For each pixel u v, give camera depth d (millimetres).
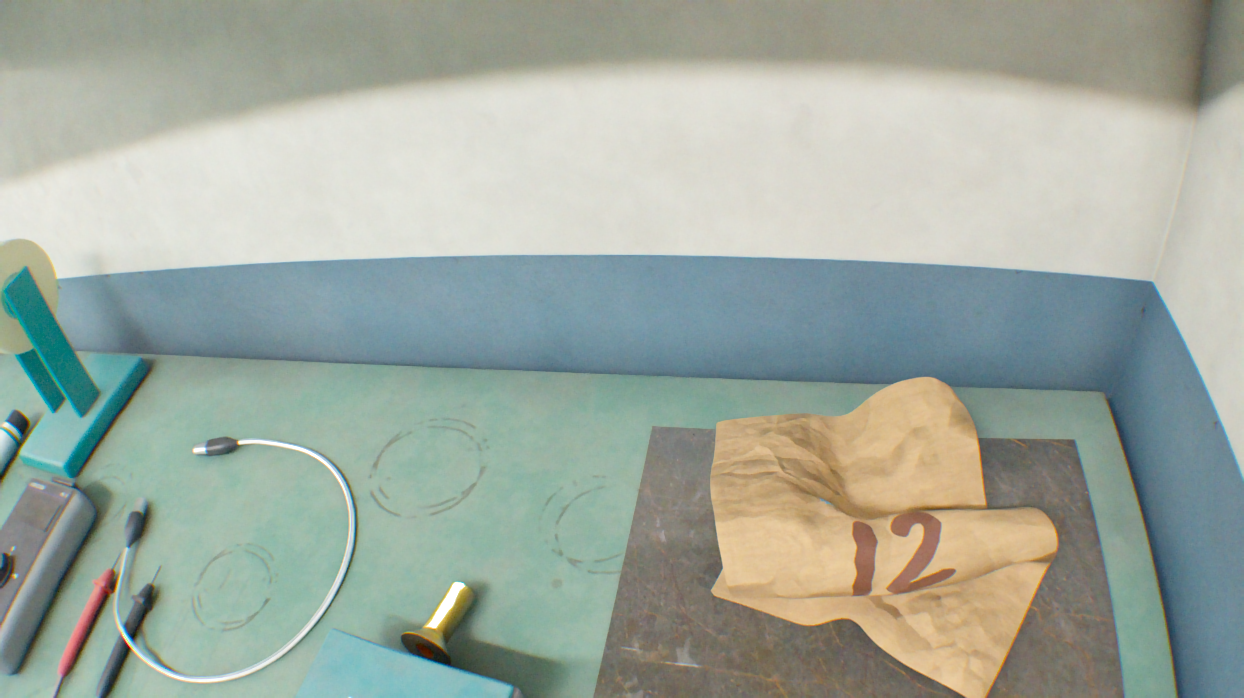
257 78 422
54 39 406
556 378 545
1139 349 418
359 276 527
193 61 416
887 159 394
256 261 536
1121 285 406
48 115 460
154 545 457
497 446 500
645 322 509
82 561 447
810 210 427
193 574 436
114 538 463
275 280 545
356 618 405
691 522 434
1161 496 369
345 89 421
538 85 403
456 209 473
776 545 363
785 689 346
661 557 418
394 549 443
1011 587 359
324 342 584
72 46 411
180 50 410
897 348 483
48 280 507
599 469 475
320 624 403
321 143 452
